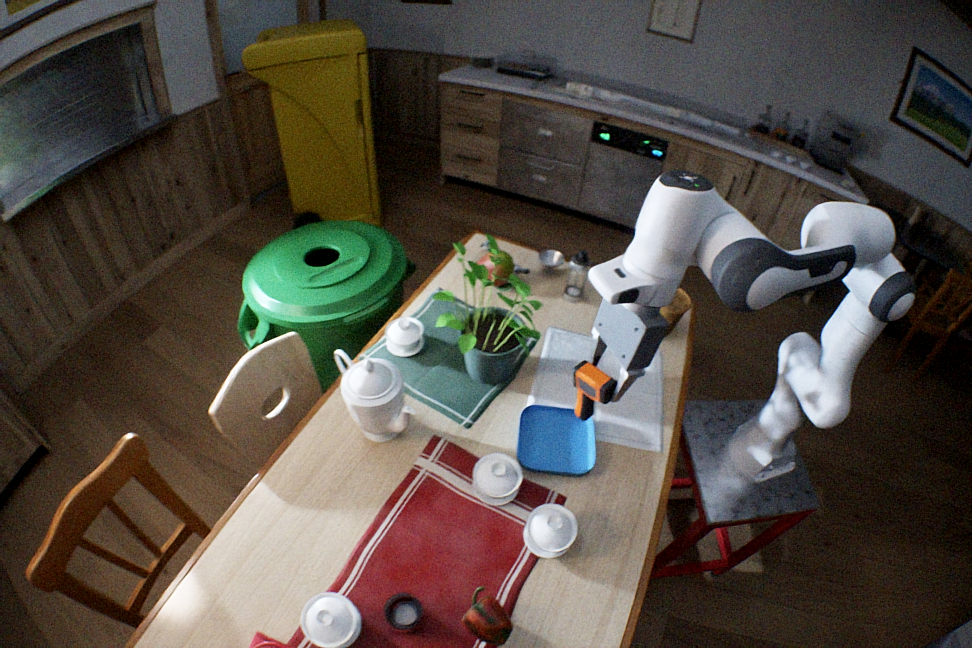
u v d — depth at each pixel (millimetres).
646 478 933
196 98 2244
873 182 2514
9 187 1375
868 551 1428
